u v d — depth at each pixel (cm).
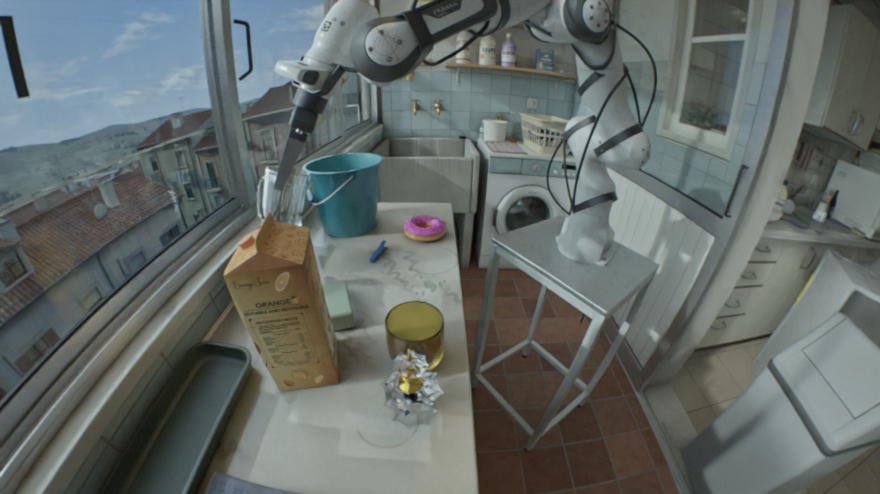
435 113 210.8
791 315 91.6
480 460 99.9
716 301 90.3
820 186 117.4
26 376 15.7
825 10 29.0
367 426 32.9
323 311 36.5
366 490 25.9
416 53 37.3
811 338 46.0
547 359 129.3
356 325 48.4
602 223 71.9
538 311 127.7
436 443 31.1
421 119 213.6
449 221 82.9
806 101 45.7
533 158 169.2
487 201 186.6
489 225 195.4
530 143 188.3
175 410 30.2
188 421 29.3
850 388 29.9
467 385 38.4
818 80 67.8
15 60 11.5
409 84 199.5
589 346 65.7
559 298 185.5
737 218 68.2
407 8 169.4
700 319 95.6
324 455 29.1
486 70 191.8
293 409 34.1
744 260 79.3
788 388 46.5
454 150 221.4
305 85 43.6
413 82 198.6
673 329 99.3
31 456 12.1
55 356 19.7
